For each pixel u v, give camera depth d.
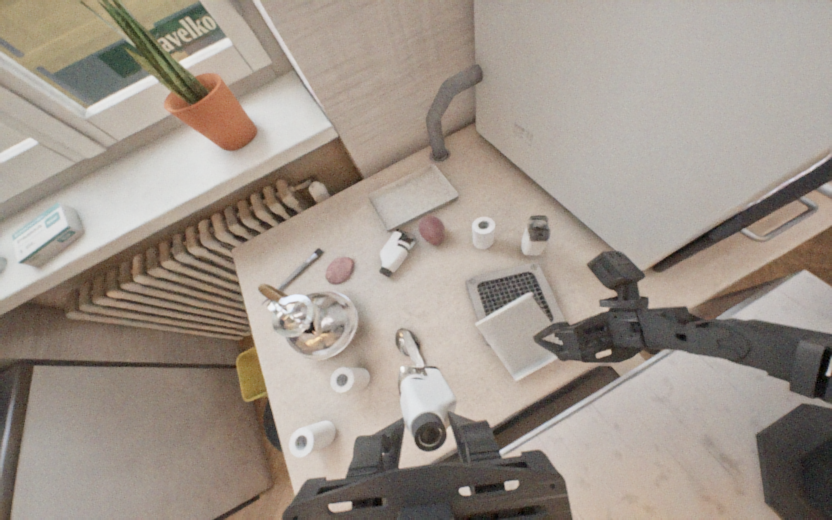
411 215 0.668
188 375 1.118
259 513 1.132
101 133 0.645
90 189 0.674
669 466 0.366
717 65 0.250
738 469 0.351
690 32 0.253
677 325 0.255
